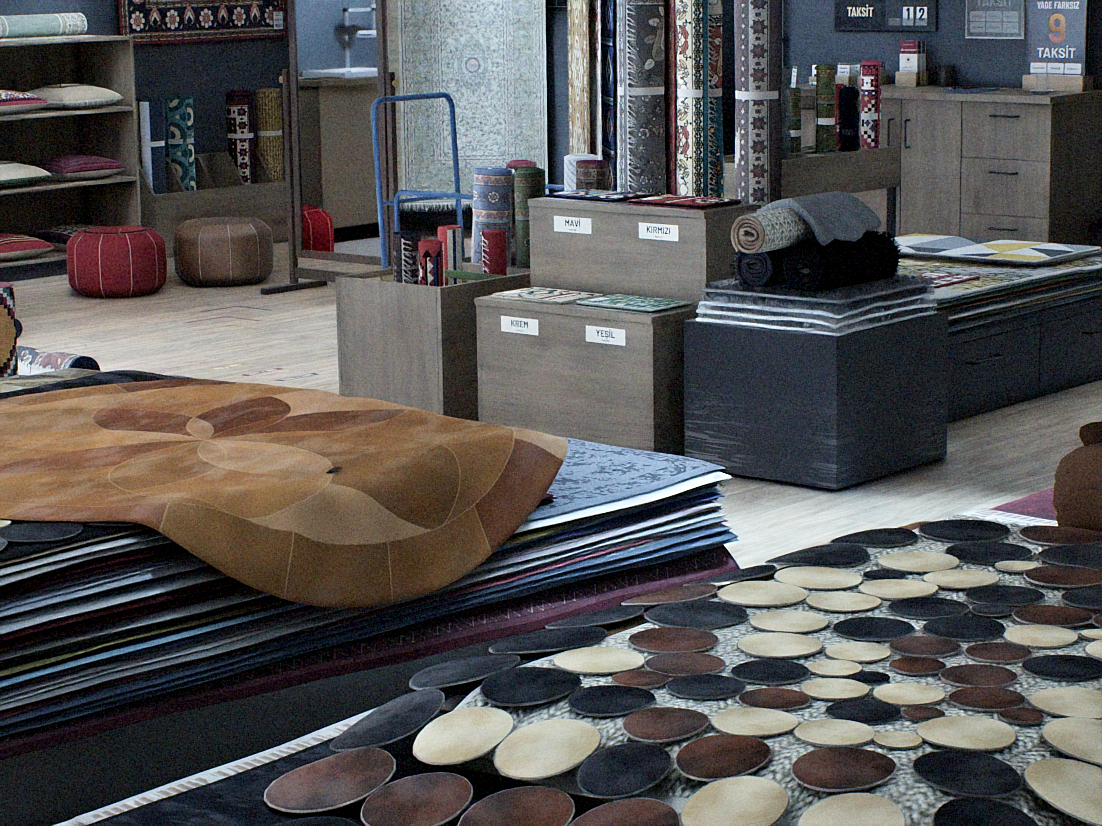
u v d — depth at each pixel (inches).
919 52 477.09
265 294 465.25
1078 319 354.98
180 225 481.26
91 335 419.87
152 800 133.83
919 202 463.73
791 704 134.47
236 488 193.38
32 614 177.56
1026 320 343.55
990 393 338.90
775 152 320.94
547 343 314.80
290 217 468.15
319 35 456.47
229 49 546.35
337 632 197.04
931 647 144.82
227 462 204.90
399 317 331.54
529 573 213.17
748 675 139.81
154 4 527.95
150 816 131.14
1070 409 340.62
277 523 191.27
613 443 310.10
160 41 530.34
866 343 292.63
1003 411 339.97
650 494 225.51
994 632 147.56
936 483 296.02
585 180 352.94
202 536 186.06
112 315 442.35
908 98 460.73
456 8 536.26
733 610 153.43
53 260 494.79
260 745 199.16
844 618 152.24
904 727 131.10
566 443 217.45
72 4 512.99
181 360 392.97
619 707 134.62
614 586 221.52
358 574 196.59
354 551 196.33
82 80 515.03
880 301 295.65
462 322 329.76
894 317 298.76
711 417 301.79
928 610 152.64
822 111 393.80
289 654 193.92
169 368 385.68
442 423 220.38
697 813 122.86
